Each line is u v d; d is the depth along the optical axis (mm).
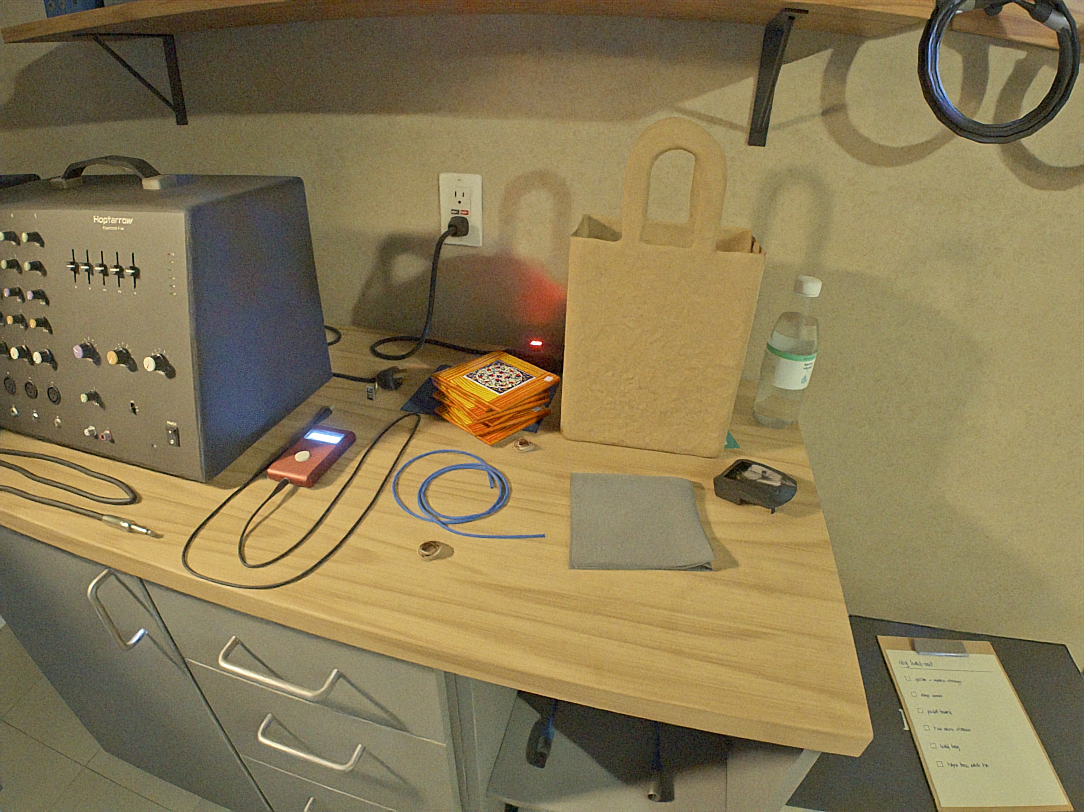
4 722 1136
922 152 684
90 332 583
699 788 725
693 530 572
